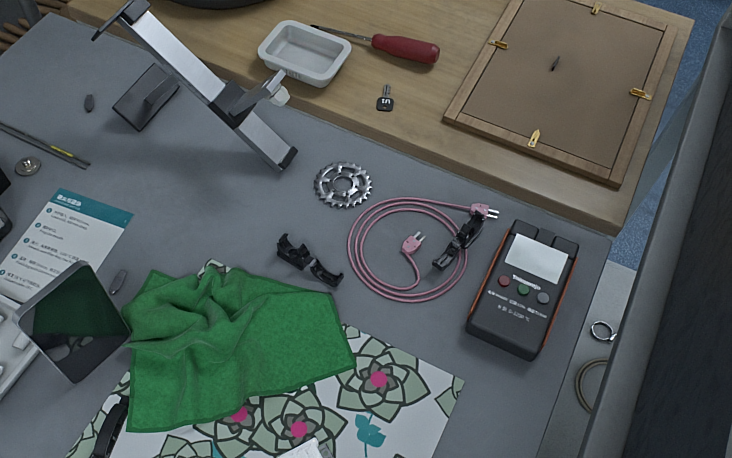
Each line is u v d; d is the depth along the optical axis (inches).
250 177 33.51
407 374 28.12
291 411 27.21
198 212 32.34
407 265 30.96
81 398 27.40
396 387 27.81
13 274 30.37
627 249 71.90
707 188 31.38
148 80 35.39
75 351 26.10
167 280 30.26
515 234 30.63
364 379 27.97
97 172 33.52
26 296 29.79
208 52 39.82
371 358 28.47
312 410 27.24
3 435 26.56
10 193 32.76
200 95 31.56
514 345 27.87
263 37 40.57
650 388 26.31
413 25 41.35
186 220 32.09
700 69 86.56
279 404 27.35
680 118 45.48
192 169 33.71
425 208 32.67
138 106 34.83
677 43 40.86
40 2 62.23
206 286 29.32
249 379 27.09
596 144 35.98
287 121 35.50
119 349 28.56
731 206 26.44
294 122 35.47
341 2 42.38
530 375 28.23
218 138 34.81
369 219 32.28
